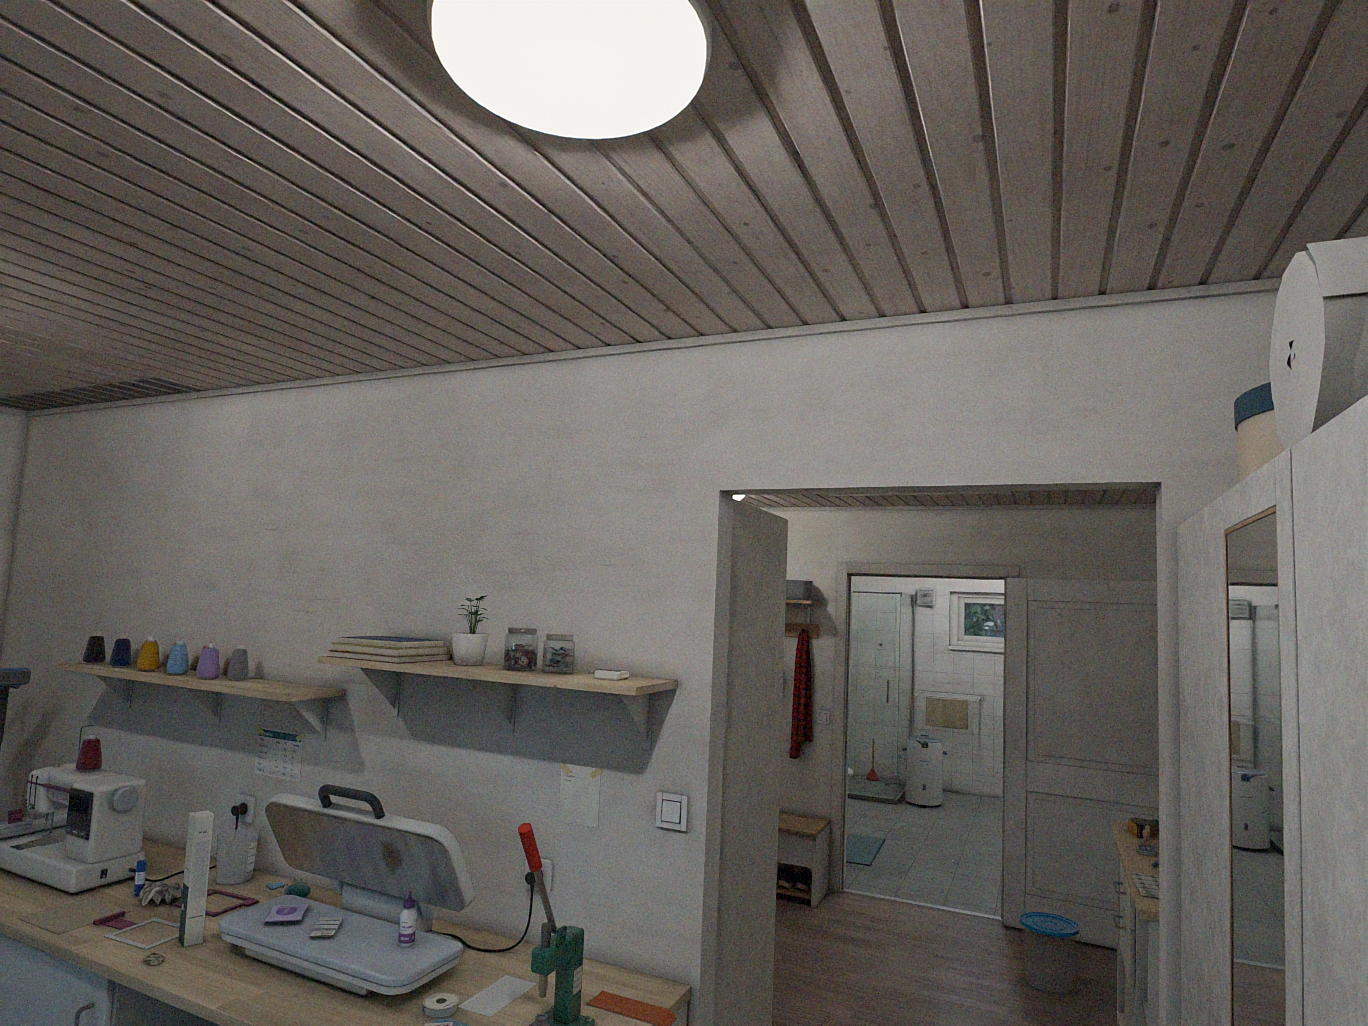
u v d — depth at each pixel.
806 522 5.473
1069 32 0.927
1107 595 4.559
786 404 1.965
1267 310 1.566
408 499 2.438
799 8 0.919
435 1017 1.696
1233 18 0.896
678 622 2.021
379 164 1.301
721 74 1.034
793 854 4.904
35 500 3.296
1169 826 1.541
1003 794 4.821
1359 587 0.653
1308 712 0.780
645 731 2.010
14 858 2.351
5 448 3.310
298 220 1.499
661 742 2.005
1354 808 0.660
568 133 1.098
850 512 5.354
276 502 2.680
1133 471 1.635
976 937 4.468
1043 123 1.103
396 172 1.313
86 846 2.276
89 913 2.124
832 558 5.371
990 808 7.490
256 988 1.781
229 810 2.617
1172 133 1.109
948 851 6.079
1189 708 1.431
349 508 2.537
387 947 1.860
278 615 2.618
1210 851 1.238
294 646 2.572
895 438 1.845
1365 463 0.640
